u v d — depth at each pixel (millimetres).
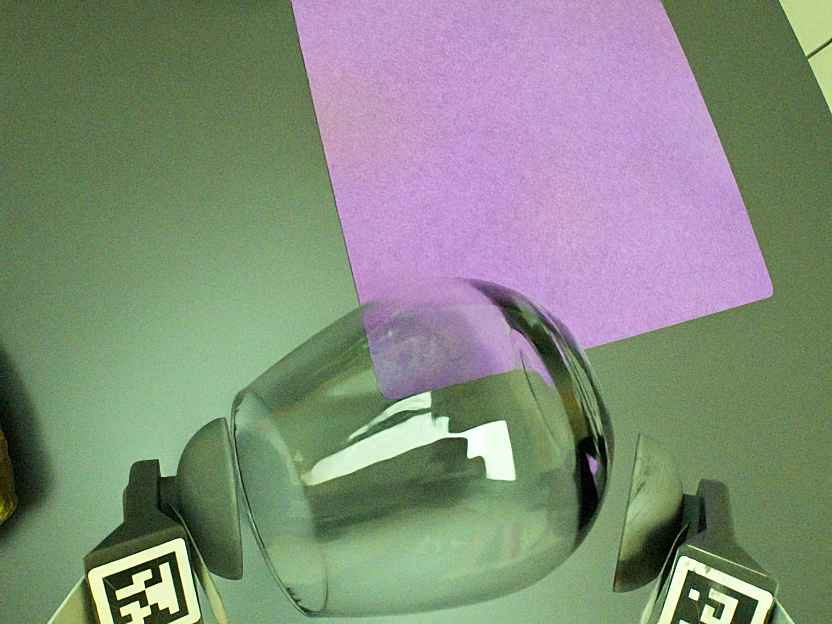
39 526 168
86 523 172
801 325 278
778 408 261
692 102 289
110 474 178
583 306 240
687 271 261
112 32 213
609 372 239
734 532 103
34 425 175
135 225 199
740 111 302
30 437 173
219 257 205
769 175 297
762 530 243
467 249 231
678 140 279
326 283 214
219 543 112
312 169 223
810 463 259
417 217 228
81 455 177
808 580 244
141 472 117
